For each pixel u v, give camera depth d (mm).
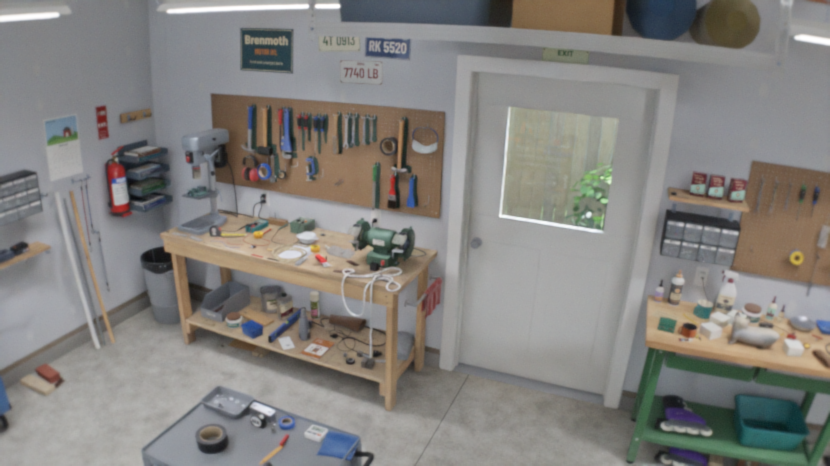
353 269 3285
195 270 4564
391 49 3341
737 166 2789
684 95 2794
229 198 4179
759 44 2568
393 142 3420
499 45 3095
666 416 2970
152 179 4211
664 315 2919
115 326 4141
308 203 3908
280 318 3995
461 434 3224
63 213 3536
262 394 3498
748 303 2880
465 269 3693
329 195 3791
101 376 3509
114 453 2838
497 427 3291
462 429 3268
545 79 3148
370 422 3301
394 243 3283
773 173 2700
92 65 3603
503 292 3641
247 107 3748
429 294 3327
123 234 4139
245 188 4089
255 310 4112
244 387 3554
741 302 2977
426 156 3445
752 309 2816
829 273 2710
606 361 3509
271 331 3842
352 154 3630
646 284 3169
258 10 3610
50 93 3324
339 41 3454
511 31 1834
